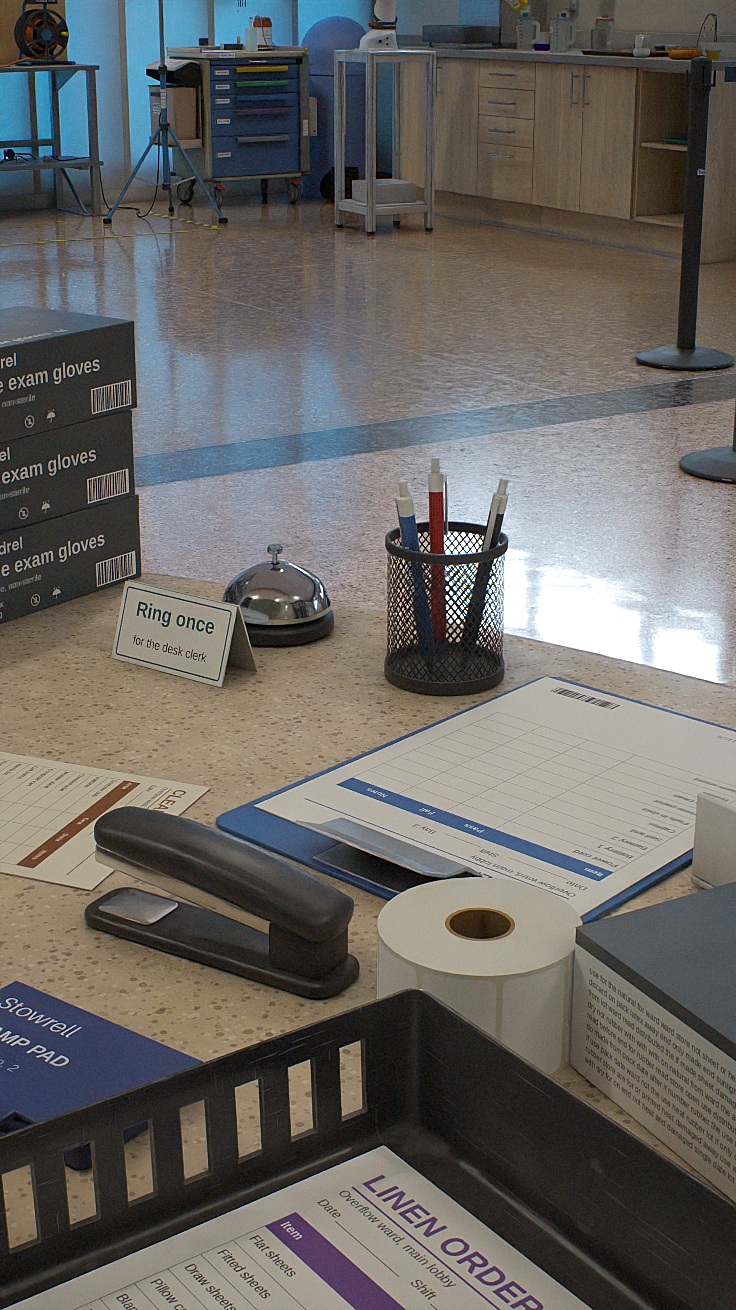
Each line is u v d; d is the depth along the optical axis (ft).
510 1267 2.159
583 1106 2.159
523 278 26.548
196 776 3.585
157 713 3.896
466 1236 2.213
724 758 3.636
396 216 32.550
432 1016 2.390
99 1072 2.508
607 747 3.689
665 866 3.195
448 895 2.714
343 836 3.178
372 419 17.823
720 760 3.626
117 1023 2.728
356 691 4.019
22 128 34.472
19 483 4.394
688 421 17.771
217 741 3.752
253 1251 2.186
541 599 12.582
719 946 2.494
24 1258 2.147
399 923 2.633
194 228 32.107
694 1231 2.029
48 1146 2.129
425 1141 2.426
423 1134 2.437
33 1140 2.115
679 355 20.296
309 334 22.207
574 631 11.958
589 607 12.421
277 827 3.343
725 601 12.547
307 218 33.501
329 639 4.339
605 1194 2.150
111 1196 2.200
